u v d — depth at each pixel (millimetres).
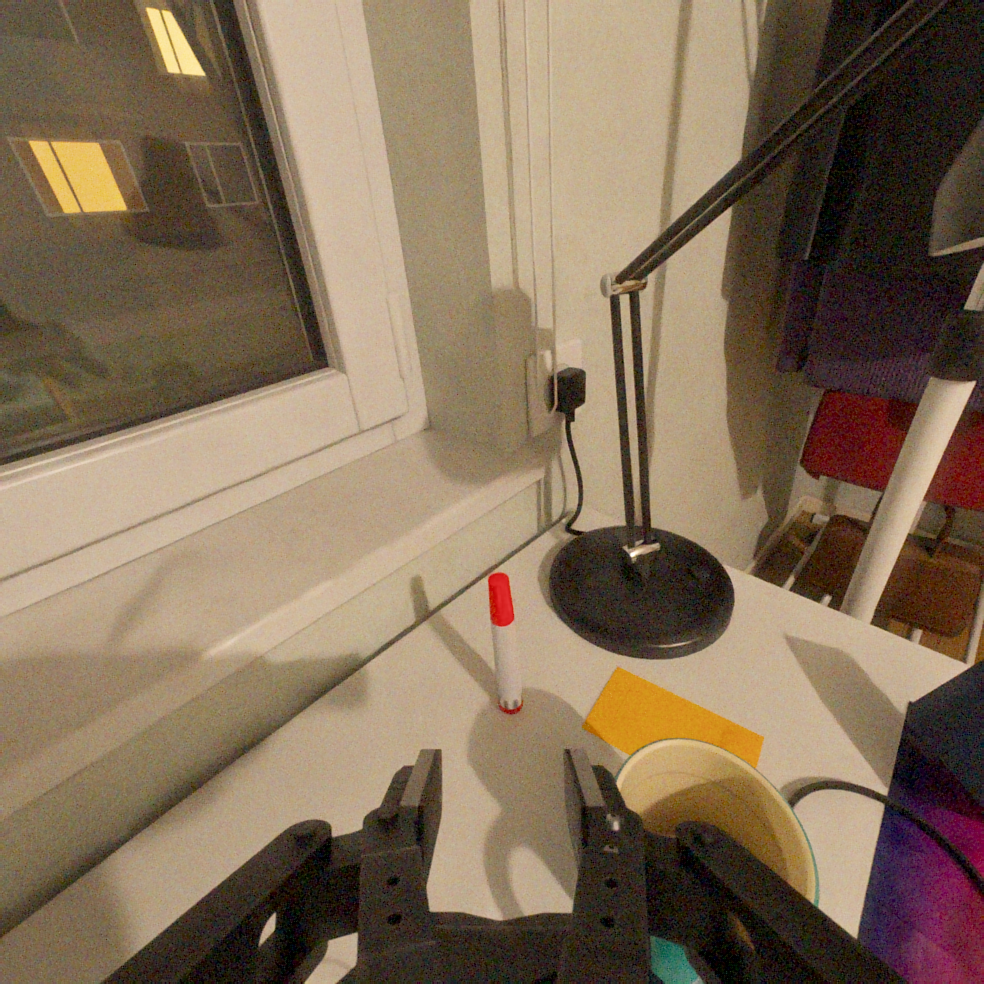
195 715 344
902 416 952
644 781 256
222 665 314
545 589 483
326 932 109
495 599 313
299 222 406
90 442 358
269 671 376
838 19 523
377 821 119
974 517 1439
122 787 324
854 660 385
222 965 87
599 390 586
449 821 310
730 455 1021
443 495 442
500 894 276
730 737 338
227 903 95
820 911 91
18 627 341
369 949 78
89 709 277
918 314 627
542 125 402
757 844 242
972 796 301
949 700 297
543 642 426
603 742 345
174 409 395
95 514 349
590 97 431
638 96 475
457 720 369
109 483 349
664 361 682
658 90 494
